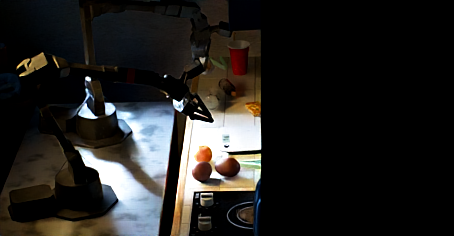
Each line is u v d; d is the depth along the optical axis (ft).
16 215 10.274
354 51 2.657
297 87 2.480
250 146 11.489
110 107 11.793
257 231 5.895
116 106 12.457
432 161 2.150
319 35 2.756
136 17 13.668
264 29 2.804
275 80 2.518
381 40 2.715
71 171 10.377
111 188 10.715
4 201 10.612
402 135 2.253
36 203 10.274
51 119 10.072
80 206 10.355
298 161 2.167
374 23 2.818
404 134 2.257
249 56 13.845
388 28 2.785
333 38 2.736
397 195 2.037
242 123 12.116
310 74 2.543
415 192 2.045
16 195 10.344
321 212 1.991
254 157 11.406
